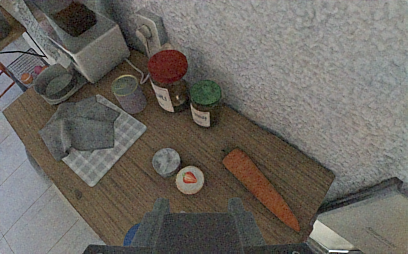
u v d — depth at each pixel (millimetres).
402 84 288
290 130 558
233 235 79
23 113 661
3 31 639
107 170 564
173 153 549
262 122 616
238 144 594
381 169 436
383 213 490
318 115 455
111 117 636
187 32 534
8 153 1483
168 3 496
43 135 591
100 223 504
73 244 1201
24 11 636
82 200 530
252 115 623
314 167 558
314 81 397
